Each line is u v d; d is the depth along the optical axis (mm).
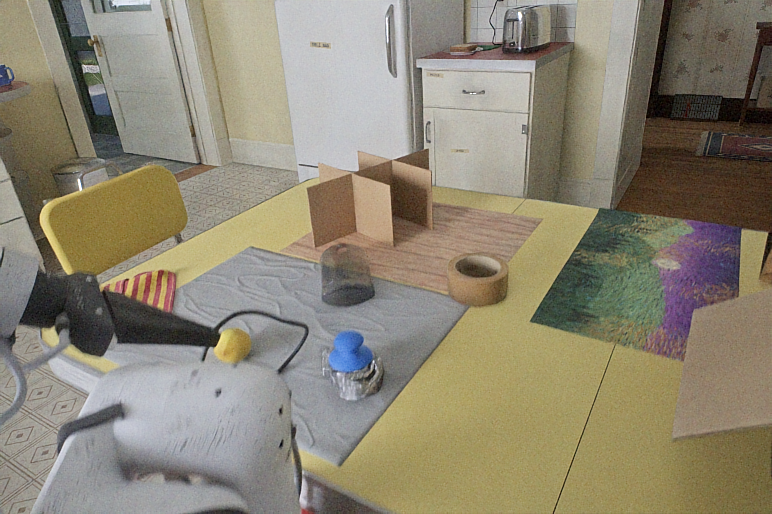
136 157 4737
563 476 598
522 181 2571
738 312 631
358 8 2528
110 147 5107
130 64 4344
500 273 908
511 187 2621
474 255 966
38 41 3055
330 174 1210
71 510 385
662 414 670
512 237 1134
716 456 609
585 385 725
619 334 817
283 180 3936
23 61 3010
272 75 3882
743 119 4296
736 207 3035
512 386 731
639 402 691
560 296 922
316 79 2820
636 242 1081
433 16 2675
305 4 2666
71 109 3262
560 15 2747
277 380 469
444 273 1016
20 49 2986
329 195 1127
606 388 717
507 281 922
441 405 708
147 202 1483
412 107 2684
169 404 439
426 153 1279
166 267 1112
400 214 1257
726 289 909
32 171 3158
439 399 718
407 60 2546
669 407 680
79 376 859
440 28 2761
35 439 1760
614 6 2600
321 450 652
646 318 850
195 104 4189
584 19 2706
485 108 2514
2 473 1641
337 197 1143
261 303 961
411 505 577
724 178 3439
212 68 4088
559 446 635
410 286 983
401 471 617
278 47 3751
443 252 1093
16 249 2578
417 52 2608
